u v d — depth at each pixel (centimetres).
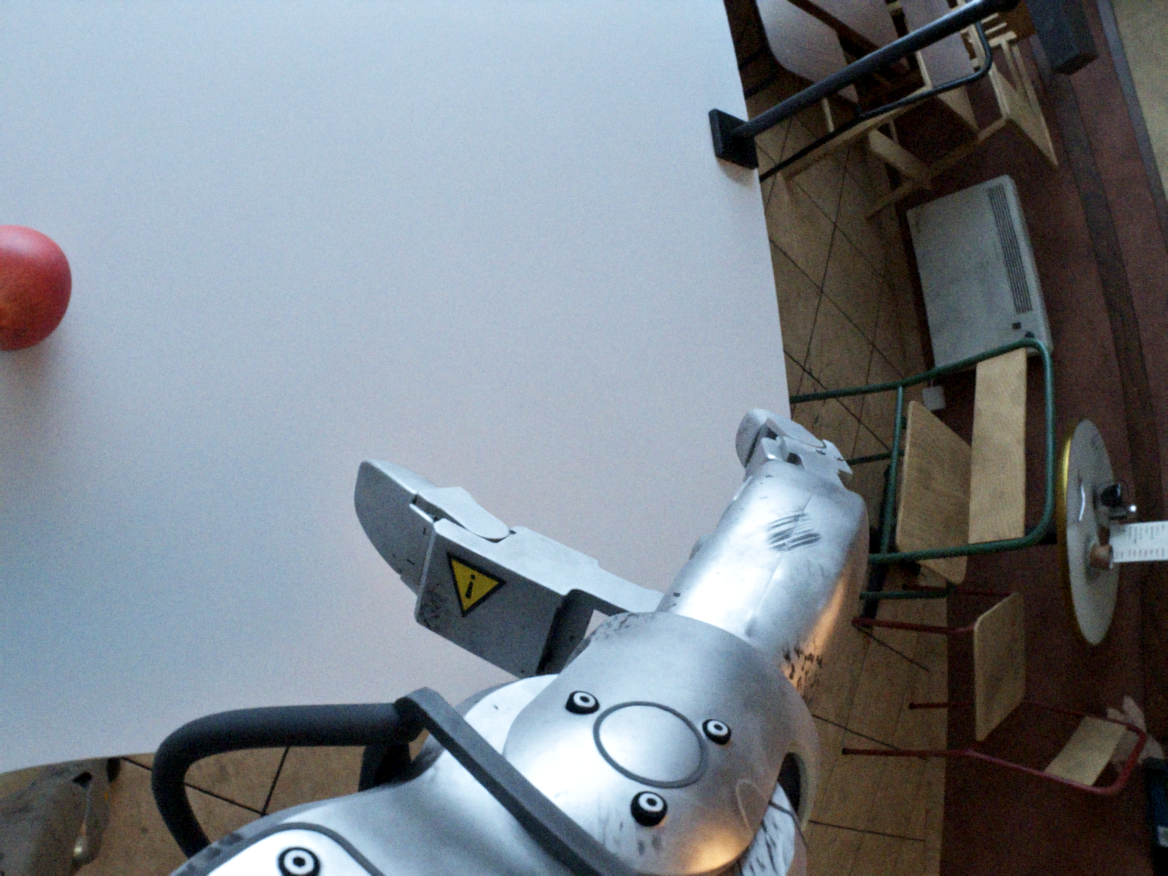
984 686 158.2
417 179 49.7
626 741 8.3
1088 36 39.6
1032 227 190.3
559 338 55.3
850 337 215.7
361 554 44.0
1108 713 165.9
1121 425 168.4
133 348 36.7
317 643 41.4
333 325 44.8
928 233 215.3
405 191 49.0
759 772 8.9
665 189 64.6
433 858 6.2
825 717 186.3
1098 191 168.2
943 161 201.7
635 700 9.2
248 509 40.1
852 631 197.5
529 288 54.3
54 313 30.0
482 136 53.5
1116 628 166.8
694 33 71.8
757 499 15.8
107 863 84.7
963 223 203.5
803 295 203.8
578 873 6.5
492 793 7.0
